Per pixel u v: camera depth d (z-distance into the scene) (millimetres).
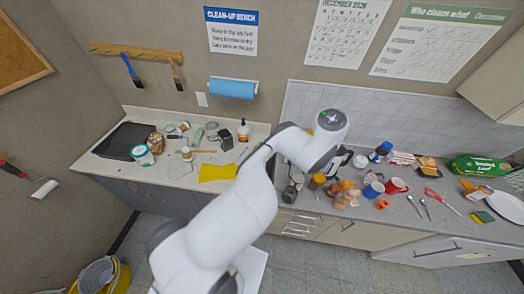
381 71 886
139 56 1006
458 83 876
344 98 1023
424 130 1109
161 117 1370
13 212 849
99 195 1292
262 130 1312
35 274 972
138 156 972
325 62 893
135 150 1001
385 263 1563
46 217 985
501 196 1033
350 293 1407
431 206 988
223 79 984
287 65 935
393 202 994
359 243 1378
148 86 1181
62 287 1125
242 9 776
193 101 1222
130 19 878
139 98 1277
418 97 952
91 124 1160
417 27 733
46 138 935
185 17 834
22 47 792
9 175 818
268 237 1665
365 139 1241
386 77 906
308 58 890
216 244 245
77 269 1206
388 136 1189
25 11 794
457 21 700
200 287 260
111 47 989
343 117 387
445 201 1014
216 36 876
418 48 788
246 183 314
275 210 313
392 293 1420
